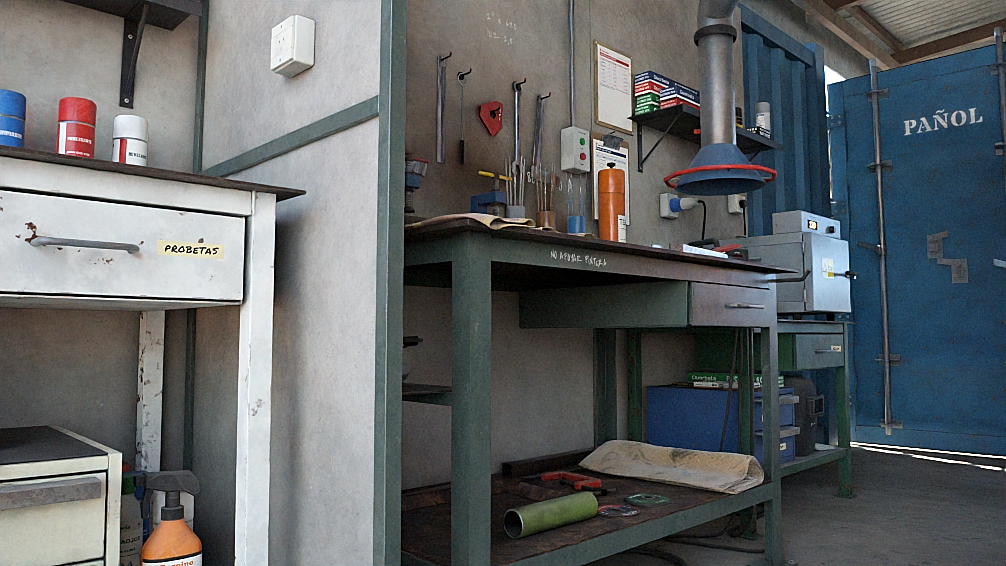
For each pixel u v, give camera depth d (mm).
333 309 1163
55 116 1442
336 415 1139
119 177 1004
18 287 908
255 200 1142
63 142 1284
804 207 4233
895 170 4209
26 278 914
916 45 5415
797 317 2667
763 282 2045
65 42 1461
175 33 1621
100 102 1503
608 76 2742
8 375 1361
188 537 1113
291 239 1281
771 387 2044
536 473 2139
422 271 1996
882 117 4309
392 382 1036
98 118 1499
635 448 2168
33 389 1389
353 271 1125
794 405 2713
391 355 1037
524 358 2348
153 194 1035
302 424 1217
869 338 4298
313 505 1176
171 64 1611
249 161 1407
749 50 3914
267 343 1143
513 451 2290
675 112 2730
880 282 4238
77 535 976
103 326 1485
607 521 1585
